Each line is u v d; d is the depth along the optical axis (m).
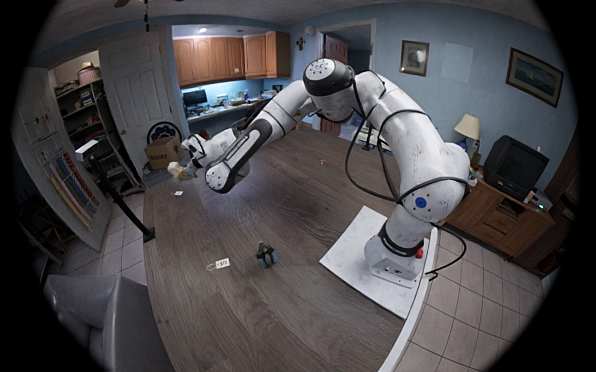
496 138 0.669
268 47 2.110
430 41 0.855
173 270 0.309
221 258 0.384
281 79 2.652
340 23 1.415
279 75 2.311
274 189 0.693
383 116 0.259
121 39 0.659
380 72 1.405
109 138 1.123
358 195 0.645
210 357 0.126
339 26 1.449
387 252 0.300
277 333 0.209
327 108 0.352
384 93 0.250
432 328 0.355
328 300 0.284
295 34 1.980
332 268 0.357
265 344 0.182
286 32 2.078
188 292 0.264
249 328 0.214
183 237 0.426
